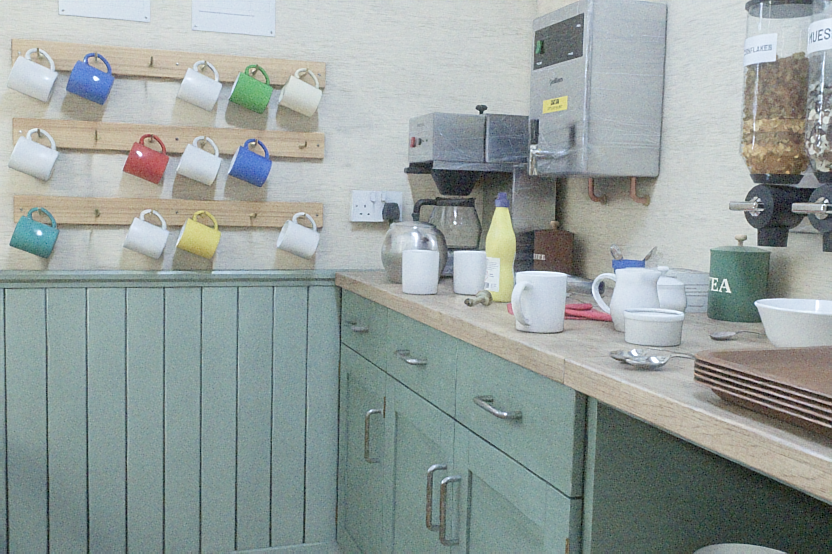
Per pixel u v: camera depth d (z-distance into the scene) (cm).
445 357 165.9
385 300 196.3
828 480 73.7
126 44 221.4
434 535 174.3
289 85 225.2
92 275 221.6
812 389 78.2
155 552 234.7
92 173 221.6
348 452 239.7
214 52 228.5
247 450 240.2
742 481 126.6
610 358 117.9
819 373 95.1
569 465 120.3
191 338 232.6
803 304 125.4
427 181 250.6
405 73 245.5
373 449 216.0
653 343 128.5
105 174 222.6
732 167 175.1
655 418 97.5
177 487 235.0
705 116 183.1
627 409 102.9
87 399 226.1
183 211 227.9
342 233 243.9
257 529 243.1
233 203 231.8
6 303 217.3
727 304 158.7
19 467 221.7
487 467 147.1
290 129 236.6
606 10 190.0
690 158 187.9
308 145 236.8
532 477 131.1
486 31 252.2
